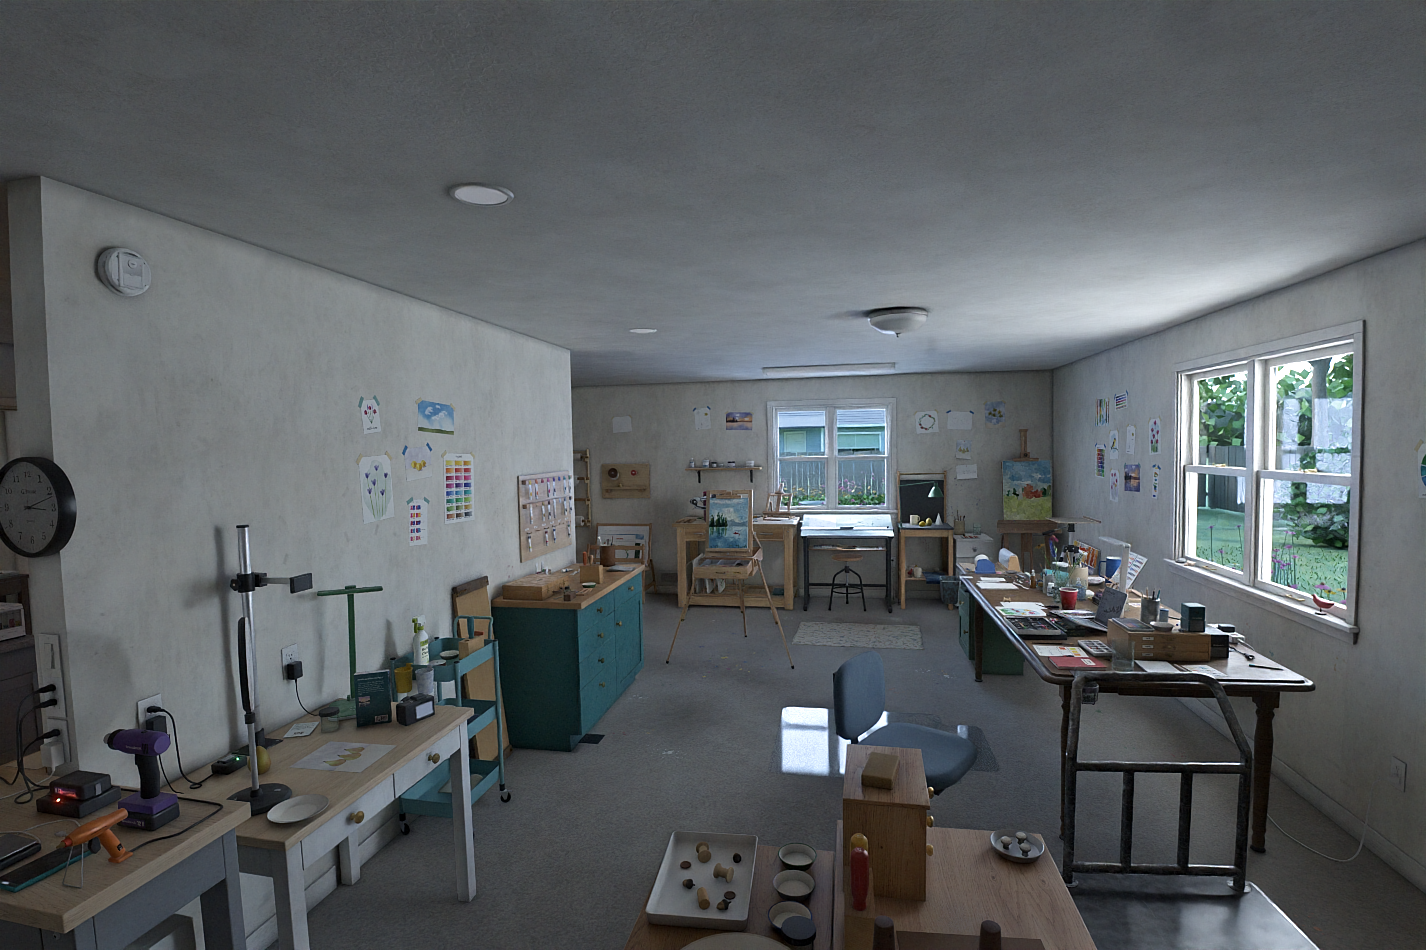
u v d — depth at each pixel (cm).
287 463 241.3
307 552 250.1
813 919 135.8
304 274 249.3
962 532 705.7
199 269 206.9
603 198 194.2
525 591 379.9
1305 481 312.1
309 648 250.2
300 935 171.0
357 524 276.7
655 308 352.6
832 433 740.5
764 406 751.7
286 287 240.9
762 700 449.8
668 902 141.4
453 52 119.6
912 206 205.4
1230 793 313.0
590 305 341.5
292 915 168.7
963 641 517.1
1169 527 443.5
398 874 267.6
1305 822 285.7
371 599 284.4
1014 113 146.4
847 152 166.1
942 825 296.5
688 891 144.9
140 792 146.6
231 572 217.8
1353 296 274.4
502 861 276.3
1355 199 198.5
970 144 162.1
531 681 379.6
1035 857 138.9
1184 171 178.5
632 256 254.8
